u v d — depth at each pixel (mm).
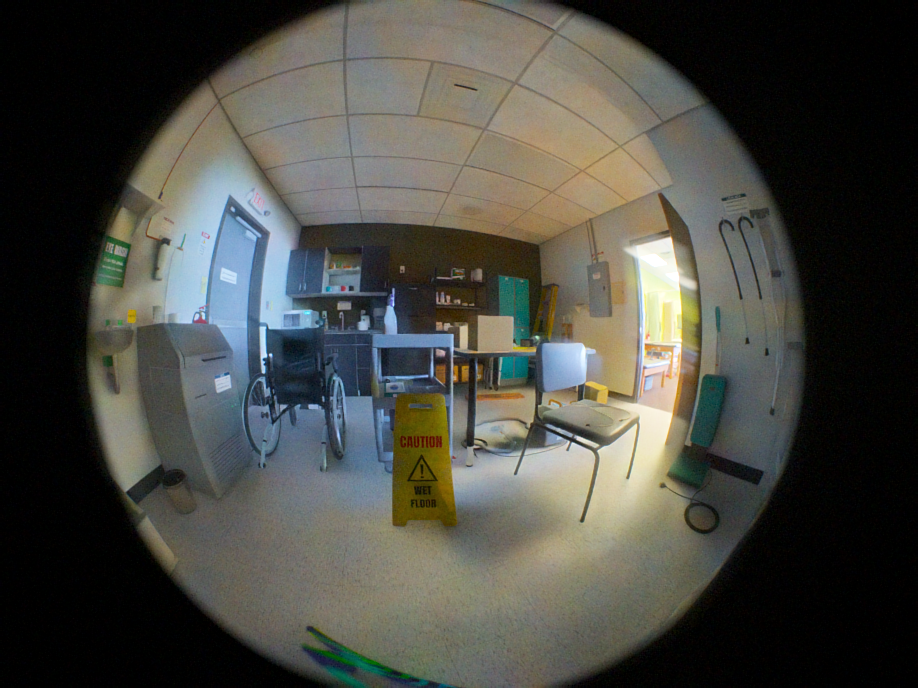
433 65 630
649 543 393
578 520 717
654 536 412
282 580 318
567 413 1032
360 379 2828
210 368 713
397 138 1444
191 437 491
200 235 814
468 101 1002
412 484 836
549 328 3604
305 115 865
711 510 289
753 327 372
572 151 1388
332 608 286
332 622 225
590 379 2996
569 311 3450
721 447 532
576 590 342
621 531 545
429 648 194
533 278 4097
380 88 805
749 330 408
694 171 490
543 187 2162
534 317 4144
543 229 3354
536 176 1971
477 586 461
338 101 838
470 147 1606
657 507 571
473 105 1066
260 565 332
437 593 433
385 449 1300
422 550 650
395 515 794
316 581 382
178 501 282
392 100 957
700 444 651
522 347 1639
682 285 984
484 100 977
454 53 513
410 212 3010
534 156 1627
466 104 1038
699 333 1167
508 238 3914
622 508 687
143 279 334
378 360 1693
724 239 464
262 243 1921
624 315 2358
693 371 1131
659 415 1657
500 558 591
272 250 2141
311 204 2355
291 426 1699
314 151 1369
